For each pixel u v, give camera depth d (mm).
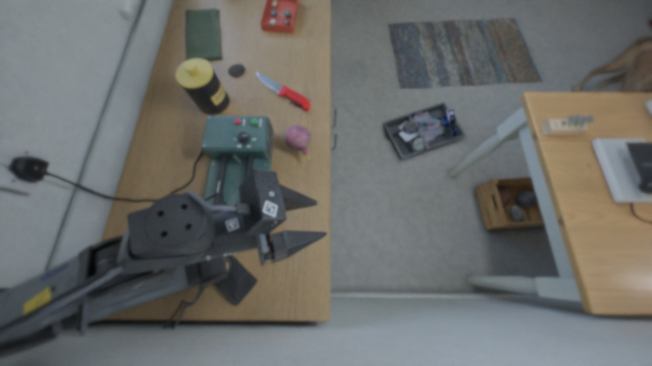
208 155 689
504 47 2061
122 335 545
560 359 419
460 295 1337
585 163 894
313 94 825
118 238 310
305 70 859
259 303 617
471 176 1686
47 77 566
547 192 950
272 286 630
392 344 495
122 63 742
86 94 658
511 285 1101
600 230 815
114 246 306
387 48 2063
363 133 1797
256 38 908
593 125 946
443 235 1556
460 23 2151
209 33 903
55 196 584
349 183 1670
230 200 674
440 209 1611
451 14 2193
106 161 682
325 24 931
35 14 542
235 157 671
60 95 594
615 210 837
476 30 2124
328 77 849
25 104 525
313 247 662
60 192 595
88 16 662
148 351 443
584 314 853
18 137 514
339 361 402
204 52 873
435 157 1734
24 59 523
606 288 757
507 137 1154
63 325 390
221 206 269
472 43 2075
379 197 1638
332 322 694
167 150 757
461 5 2230
